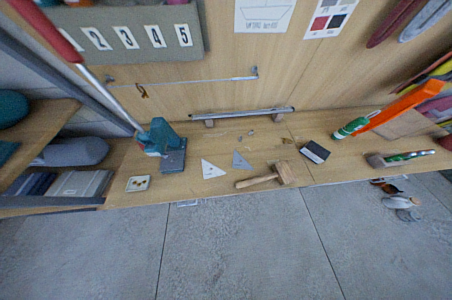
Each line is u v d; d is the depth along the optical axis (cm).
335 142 63.7
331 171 54.7
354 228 110.7
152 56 34.3
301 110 76.8
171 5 26.0
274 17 35.0
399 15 37.9
